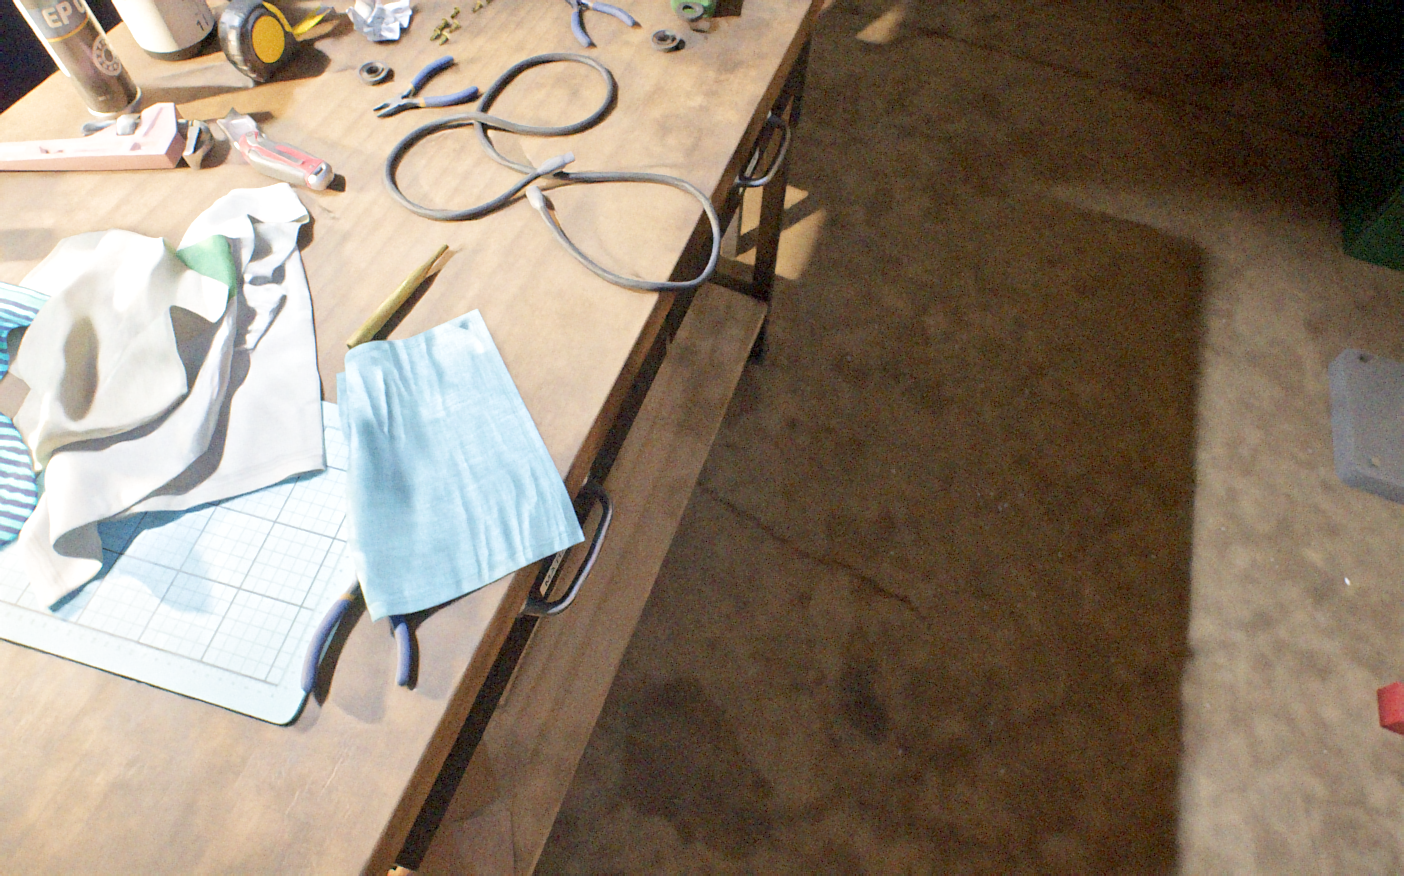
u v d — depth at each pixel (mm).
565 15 900
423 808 607
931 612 1494
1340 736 1389
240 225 689
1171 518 1606
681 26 893
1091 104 2299
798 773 1342
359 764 485
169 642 518
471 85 831
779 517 1590
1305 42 2488
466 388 630
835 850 1281
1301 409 1753
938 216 2042
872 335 1834
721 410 1488
